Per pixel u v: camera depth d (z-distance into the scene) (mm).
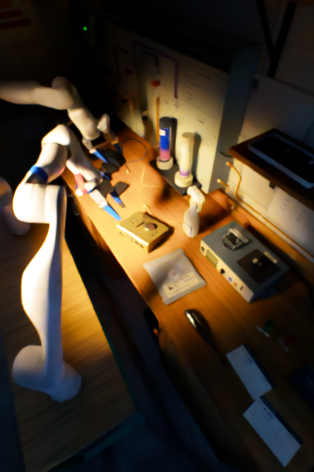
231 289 893
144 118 1181
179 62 847
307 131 699
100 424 805
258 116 809
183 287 889
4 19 1509
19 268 1179
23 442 781
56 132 787
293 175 615
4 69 1661
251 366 736
